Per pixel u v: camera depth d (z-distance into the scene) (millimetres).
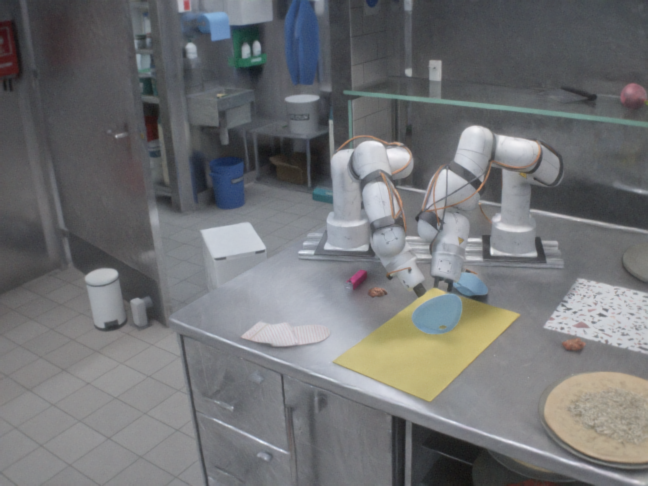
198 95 4799
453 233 1555
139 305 3404
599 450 1141
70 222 3966
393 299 1722
